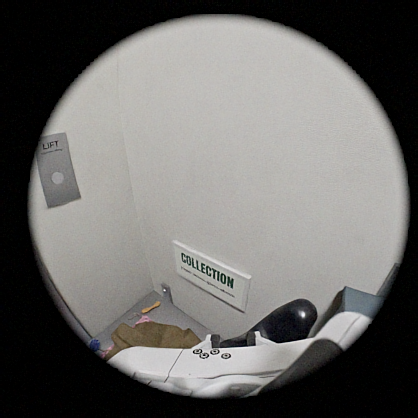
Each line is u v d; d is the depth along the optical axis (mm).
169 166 388
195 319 594
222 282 405
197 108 296
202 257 415
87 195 407
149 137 393
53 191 332
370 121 171
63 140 325
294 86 205
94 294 472
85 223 417
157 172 419
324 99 192
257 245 327
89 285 454
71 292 407
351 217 220
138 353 123
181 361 115
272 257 317
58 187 340
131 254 568
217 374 99
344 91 176
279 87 215
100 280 484
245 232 332
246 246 343
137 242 580
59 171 335
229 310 454
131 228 547
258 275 351
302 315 184
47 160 305
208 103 281
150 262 627
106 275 499
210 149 311
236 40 218
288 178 252
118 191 480
